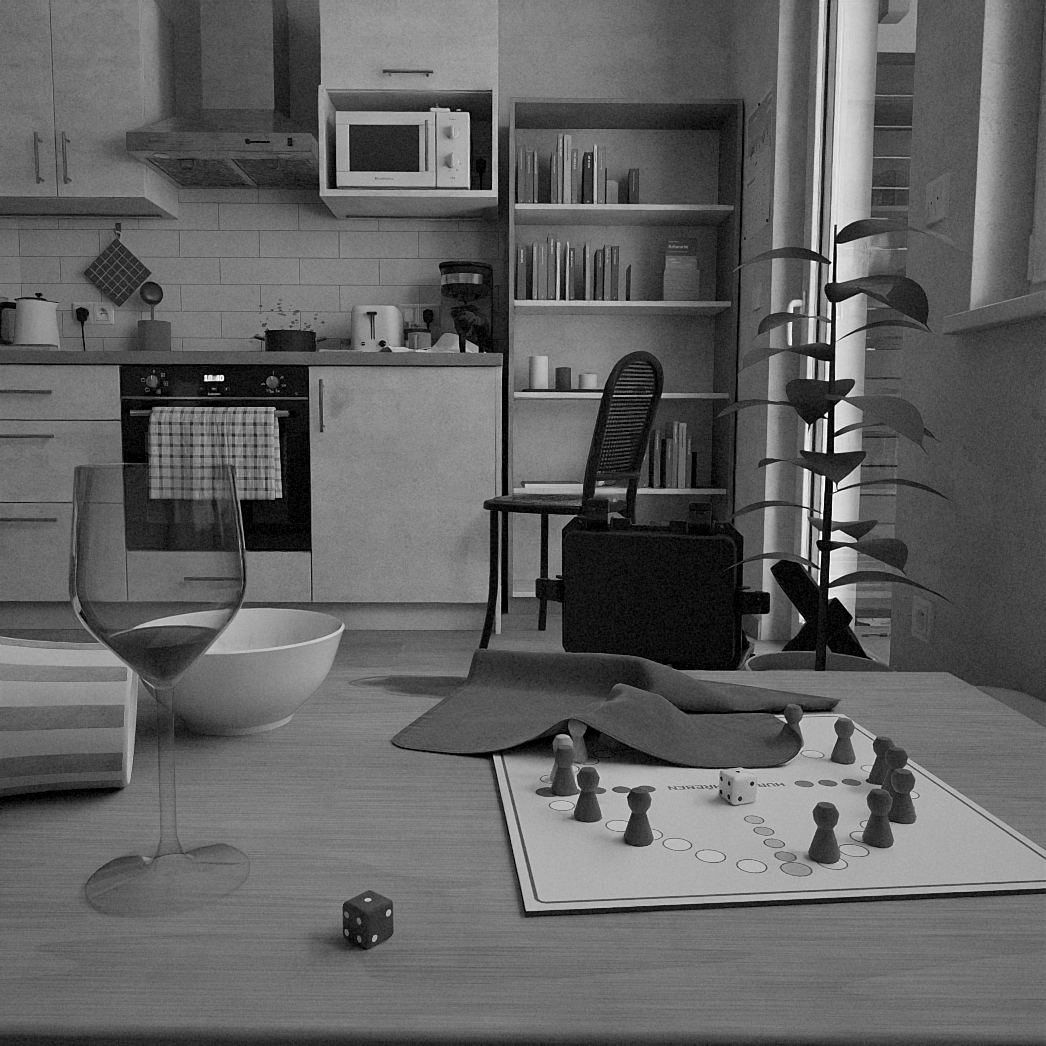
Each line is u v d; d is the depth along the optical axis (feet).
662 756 1.876
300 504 9.940
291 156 10.098
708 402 11.750
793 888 1.376
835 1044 1.056
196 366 9.990
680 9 11.380
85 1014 1.088
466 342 10.732
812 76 9.051
